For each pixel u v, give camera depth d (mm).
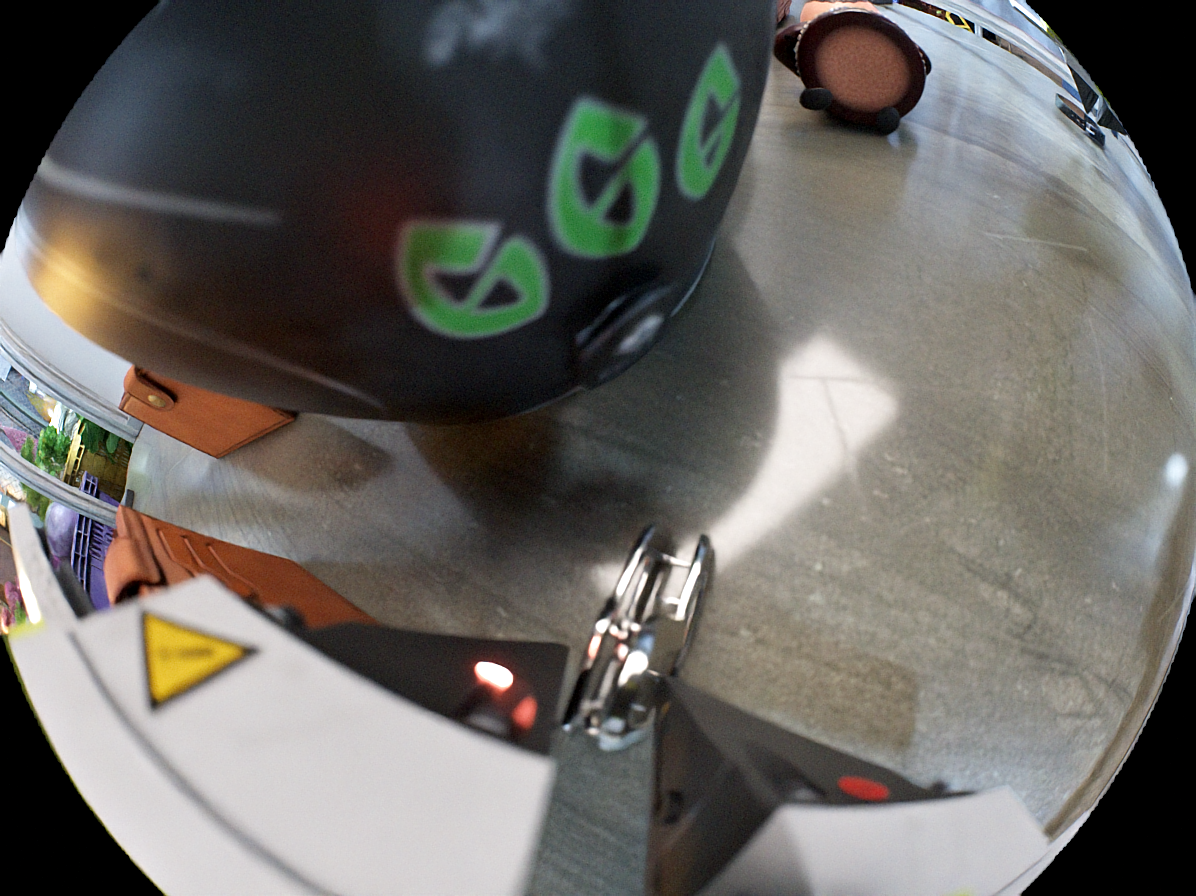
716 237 154
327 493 171
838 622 92
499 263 59
